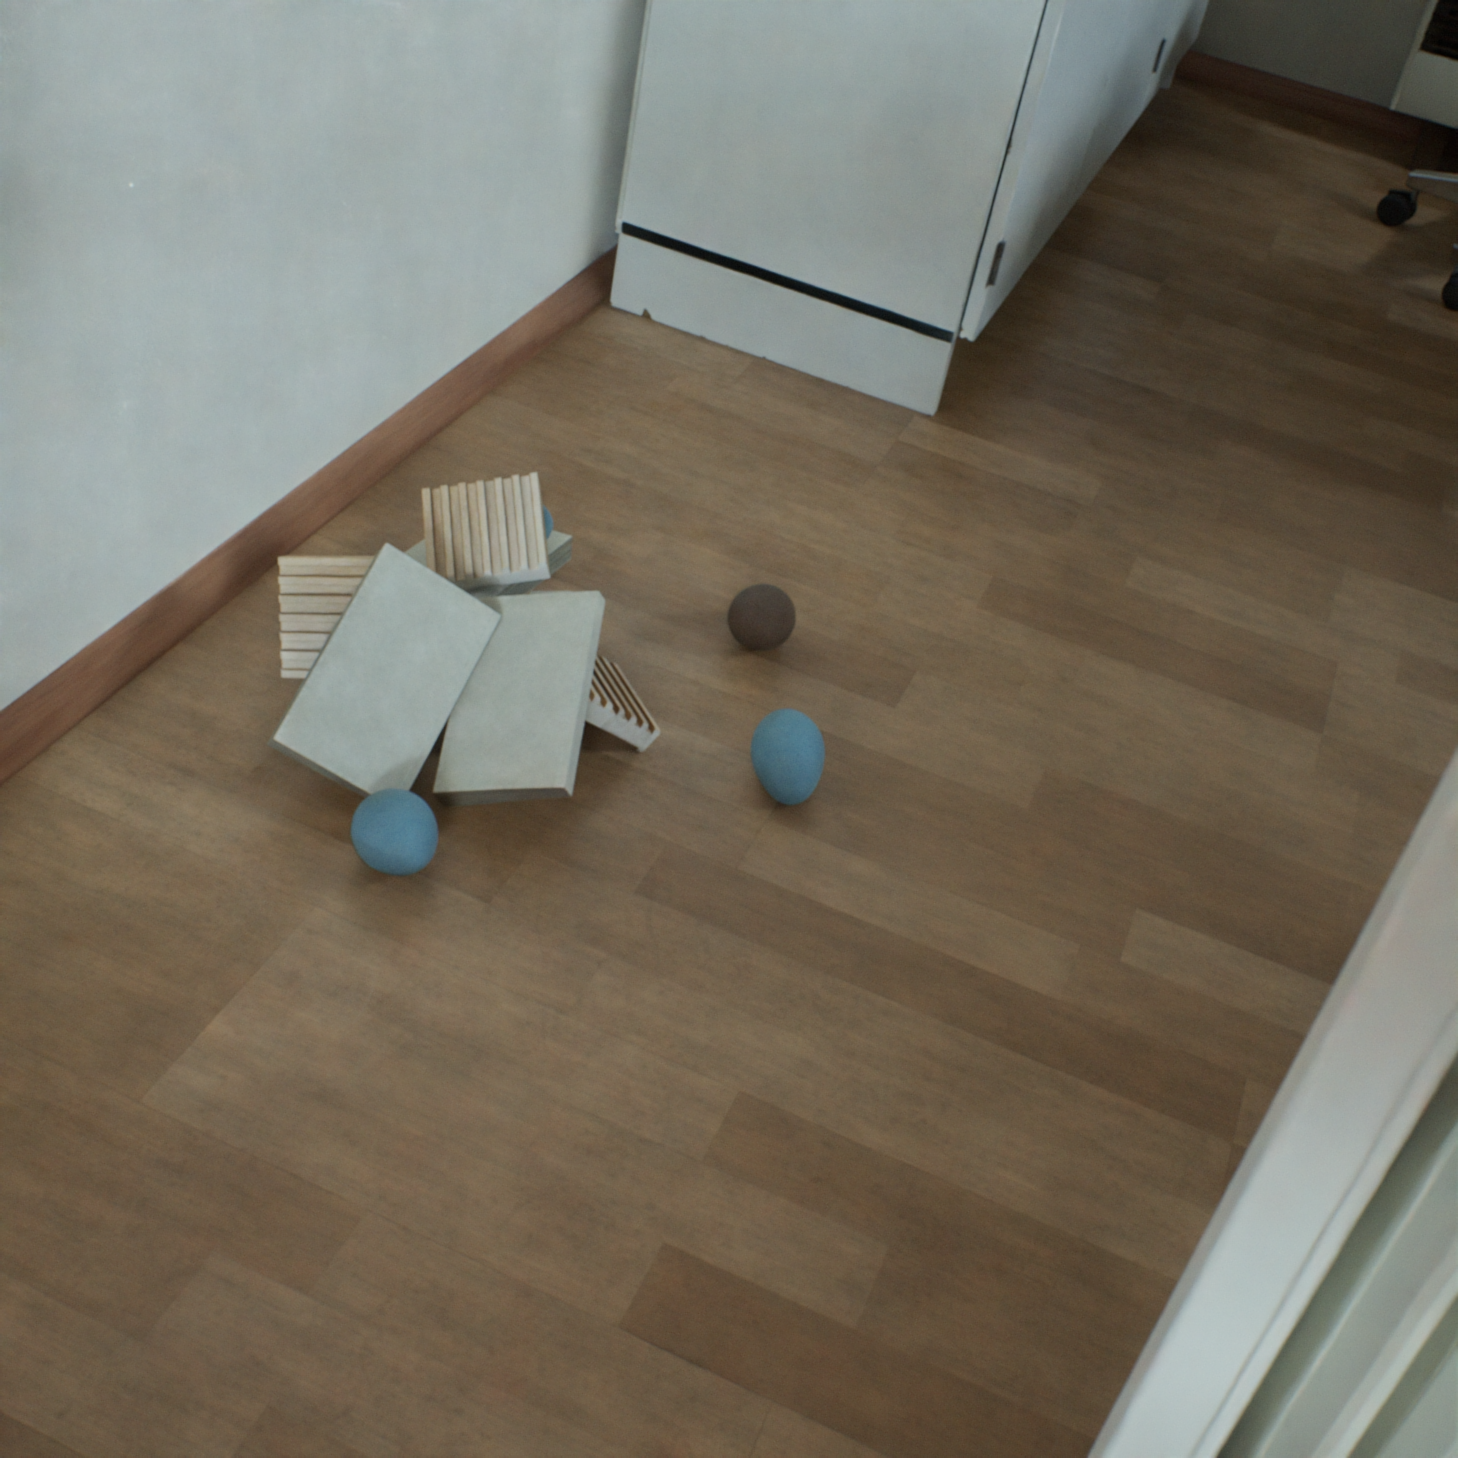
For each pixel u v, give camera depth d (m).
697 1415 1.006
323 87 1.406
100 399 1.278
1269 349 2.327
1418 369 2.361
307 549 1.599
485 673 1.397
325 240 1.492
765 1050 1.228
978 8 1.770
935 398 1.999
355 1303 1.024
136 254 1.257
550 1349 1.022
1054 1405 1.051
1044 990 1.322
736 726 1.506
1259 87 3.192
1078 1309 1.106
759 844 1.394
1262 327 2.381
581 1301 1.050
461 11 1.571
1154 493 1.961
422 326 1.718
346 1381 0.986
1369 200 2.867
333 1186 1.082
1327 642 1.779
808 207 1.940
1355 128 3.163
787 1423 1.012
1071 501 1.914
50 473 1.254
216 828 1.304
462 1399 0.989
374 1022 1.188
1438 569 1.938
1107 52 2.141
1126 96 2.464
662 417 1.903
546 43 1.753
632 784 1.424
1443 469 2.136
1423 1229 0.561
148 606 1.427
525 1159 1.122
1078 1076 1.260
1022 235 2.024
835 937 1.327
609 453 1.824
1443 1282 0.534
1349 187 2.901
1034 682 1.634
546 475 1.769
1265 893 1.455
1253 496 1.996
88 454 1.288
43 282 1.174
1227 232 2.640
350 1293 1.028
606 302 2.096
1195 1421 0.621
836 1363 1.047
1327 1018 0.528
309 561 1.407
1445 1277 0.533
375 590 1.365
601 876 1.335
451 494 1.488
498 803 1.379
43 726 1.329
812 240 1.958
